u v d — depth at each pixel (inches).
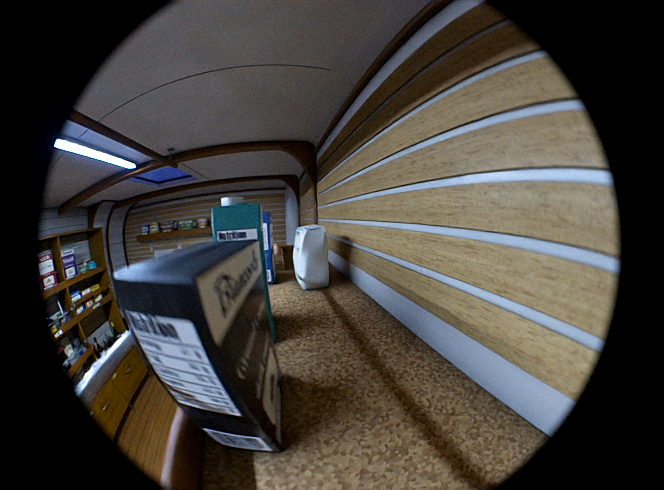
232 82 10.89
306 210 46.13
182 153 23.02
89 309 16.12
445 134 5.94
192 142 21.12
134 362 31.03
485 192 4.66
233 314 2.78
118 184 22.53
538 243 2.83
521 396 2.01
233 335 2.58
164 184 39.32
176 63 5.08
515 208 3.53
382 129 10.50
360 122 13.26
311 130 25.29
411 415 4.01
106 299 26.28
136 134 11.13
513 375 2.82
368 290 15.25
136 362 32.25
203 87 9.97
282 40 6.94
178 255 2.83
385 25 4.98
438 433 2.86
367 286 15.41
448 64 3.83
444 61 3.91
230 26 4.00
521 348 2.85
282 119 20.98
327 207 25.75
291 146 29.51
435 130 6.29
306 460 2.60
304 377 6.51
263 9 3.32
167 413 25.34
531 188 2.77
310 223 40.44
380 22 4.84
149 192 41.13
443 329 7.07
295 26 5.60
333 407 4.90
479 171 4.72
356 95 12.85
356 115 13.73
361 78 10.59
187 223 55.43
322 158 26.62
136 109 7.08
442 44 3.33
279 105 17.23
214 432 2.21
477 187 4.97
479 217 5.11
